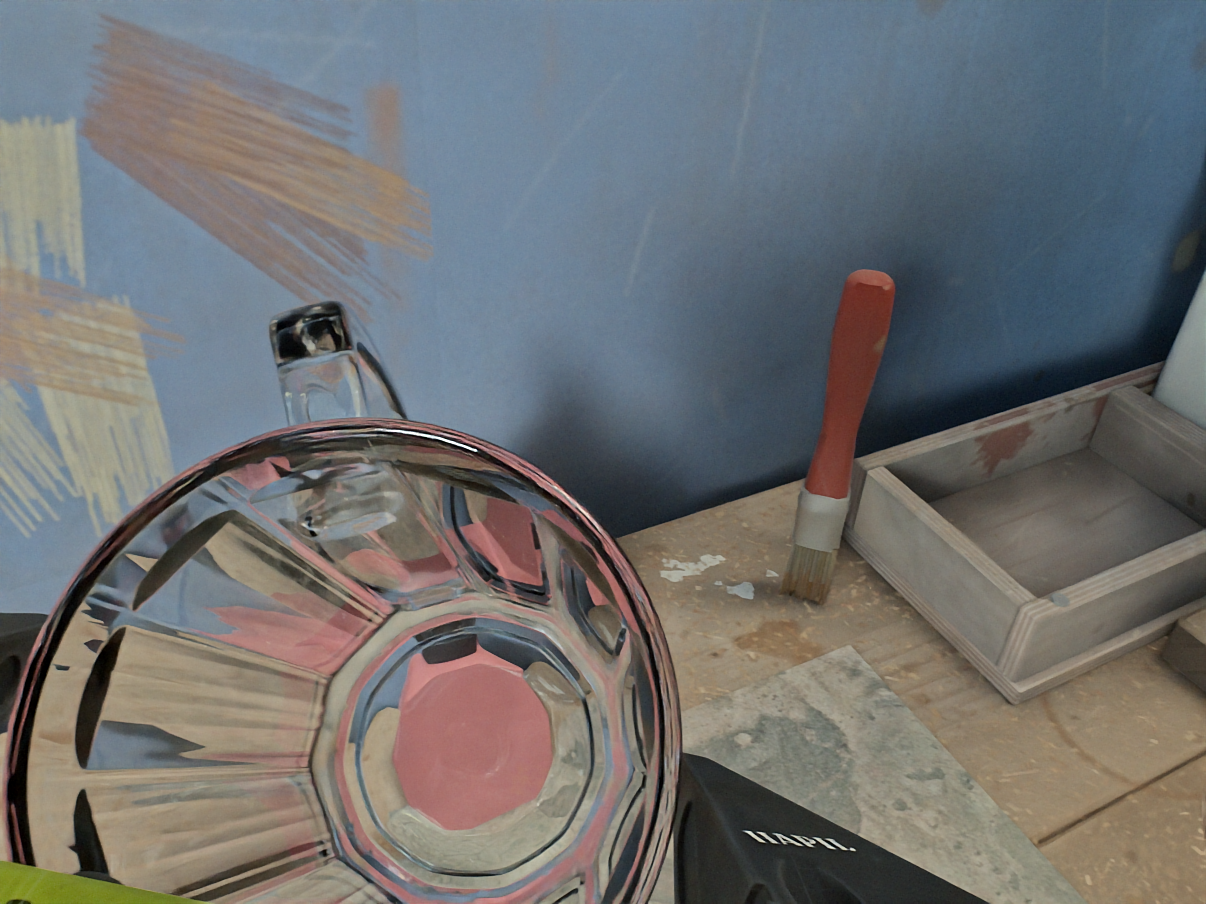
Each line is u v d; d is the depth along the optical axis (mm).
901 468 588
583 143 499
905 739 494
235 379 483
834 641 545
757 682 520
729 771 143
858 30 537
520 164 489
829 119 560
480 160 479
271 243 452
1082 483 643
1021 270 712
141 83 393
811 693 515
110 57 386
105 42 383
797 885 105
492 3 441
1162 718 511
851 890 103
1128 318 809
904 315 681
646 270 560
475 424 565
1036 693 516
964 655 537
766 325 627
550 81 473
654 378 608
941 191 632
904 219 631
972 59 584
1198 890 436
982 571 510
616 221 533
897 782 474
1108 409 652
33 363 433
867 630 552
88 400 453
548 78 472
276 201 445
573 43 468
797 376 666
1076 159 674
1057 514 617
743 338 624
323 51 420
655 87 500
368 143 450
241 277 457
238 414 494
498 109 469
